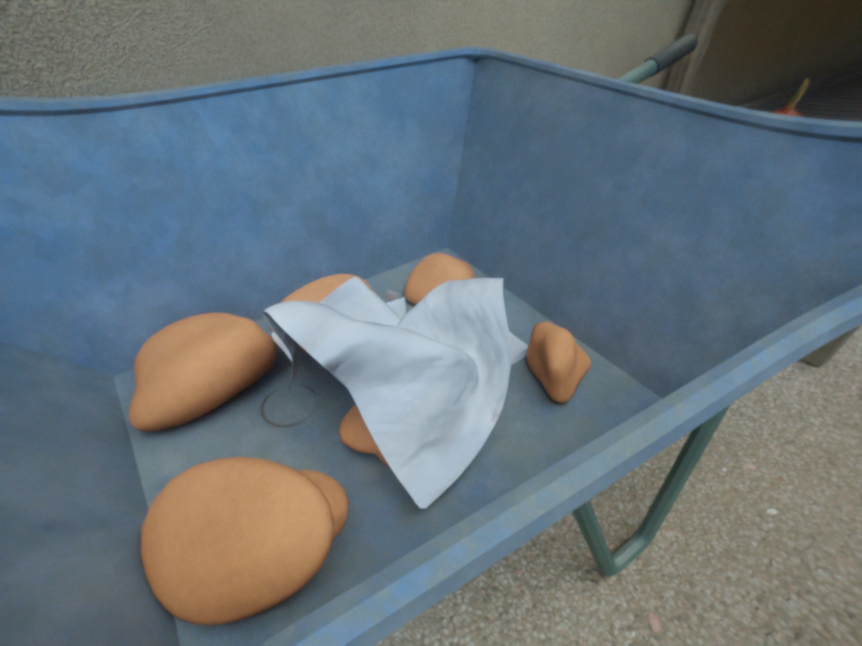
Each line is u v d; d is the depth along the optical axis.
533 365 0.545
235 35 0.593
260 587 0.324
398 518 0.423
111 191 0.514
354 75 0.637
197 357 0.468
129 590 0.360
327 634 0.122
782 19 1.260
